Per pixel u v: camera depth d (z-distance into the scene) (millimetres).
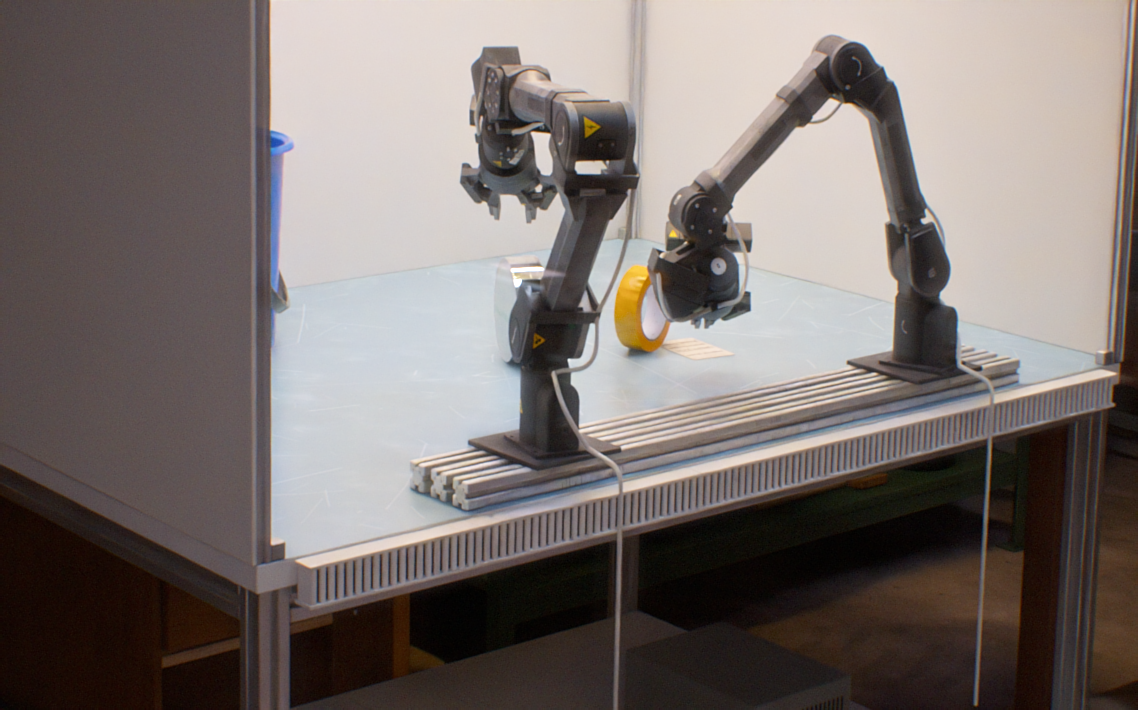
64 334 2986
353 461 3108
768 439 3246
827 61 3358
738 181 3354
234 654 4477
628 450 3081
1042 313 3819
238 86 2631
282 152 3574
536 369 3017
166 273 2787
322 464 3092
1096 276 3732
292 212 4025
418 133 4170
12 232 3061
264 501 2714
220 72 2656
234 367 2697
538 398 3018
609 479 3063
